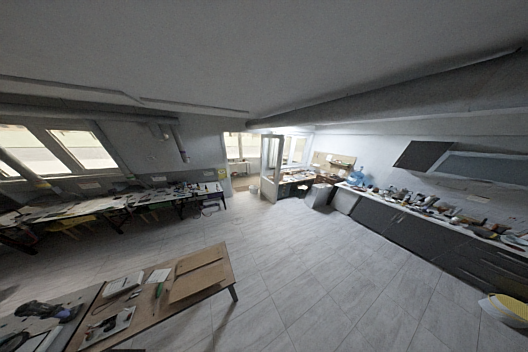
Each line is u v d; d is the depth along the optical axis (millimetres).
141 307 782
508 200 1464
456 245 1530
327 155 3407
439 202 1918
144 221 2389
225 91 964
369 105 724
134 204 1889
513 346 1079
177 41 451
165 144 2122
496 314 1239
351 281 1522
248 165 5244
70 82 904
